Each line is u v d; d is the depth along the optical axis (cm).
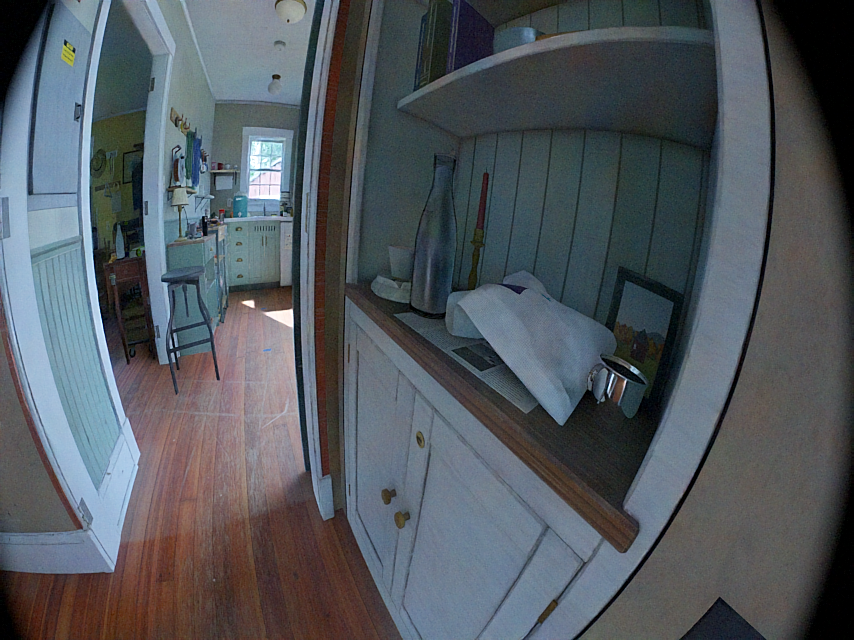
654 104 21.1
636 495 15.2
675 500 12.1
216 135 271.7
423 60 48.6
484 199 60.8
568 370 27.9
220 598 57.5
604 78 23.4
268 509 93.0
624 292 33.3
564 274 51.4
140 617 36.5
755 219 5.7
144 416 105.8
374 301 55.3
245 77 217.3
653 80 17.4
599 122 34.9
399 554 57.2
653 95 19.7
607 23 27.7
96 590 30.1
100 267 168.6
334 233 67.7
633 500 15.4
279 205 361.5
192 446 104.6
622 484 18.6
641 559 14.2
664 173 28.4
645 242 34.6
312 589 72.1
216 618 51.8
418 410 43.4
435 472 42.1
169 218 146.7
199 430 115.0
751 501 6.2
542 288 50.2
